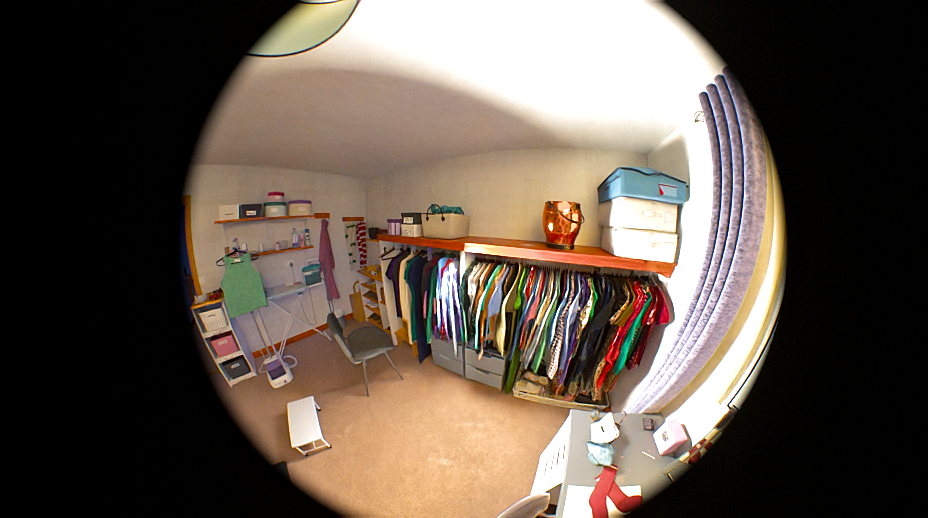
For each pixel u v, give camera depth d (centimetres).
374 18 21.2
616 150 111.6
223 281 47.3
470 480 53.5
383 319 216.4
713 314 27.1
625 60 31.6
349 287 236.3
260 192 101.2
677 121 48.8
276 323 121.3
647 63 27.5
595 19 20.1
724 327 22.5
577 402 109.6
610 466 25.2
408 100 74.6
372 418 89.8
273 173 111.8
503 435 91.6
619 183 76.1
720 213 27.8
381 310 213.6
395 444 72.8
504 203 160.1
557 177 137.3
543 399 119.9
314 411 63.0
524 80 59.9
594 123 84.5
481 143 140.3
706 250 35.4
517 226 158.0
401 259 161.3
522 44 38.8
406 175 206.9
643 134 76.7
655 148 85.1
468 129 114.8
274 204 108.1
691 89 24.9
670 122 52.9
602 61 37.0
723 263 26.0
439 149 153.7
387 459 58.5
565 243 106.4
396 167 203.5
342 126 85.9
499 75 58.2
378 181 233.5
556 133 108.9
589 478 23.6
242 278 65.6
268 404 48.0
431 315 148.9
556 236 107.5
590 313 93.0
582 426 49.8
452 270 125.7
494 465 65.6
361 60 38.3
